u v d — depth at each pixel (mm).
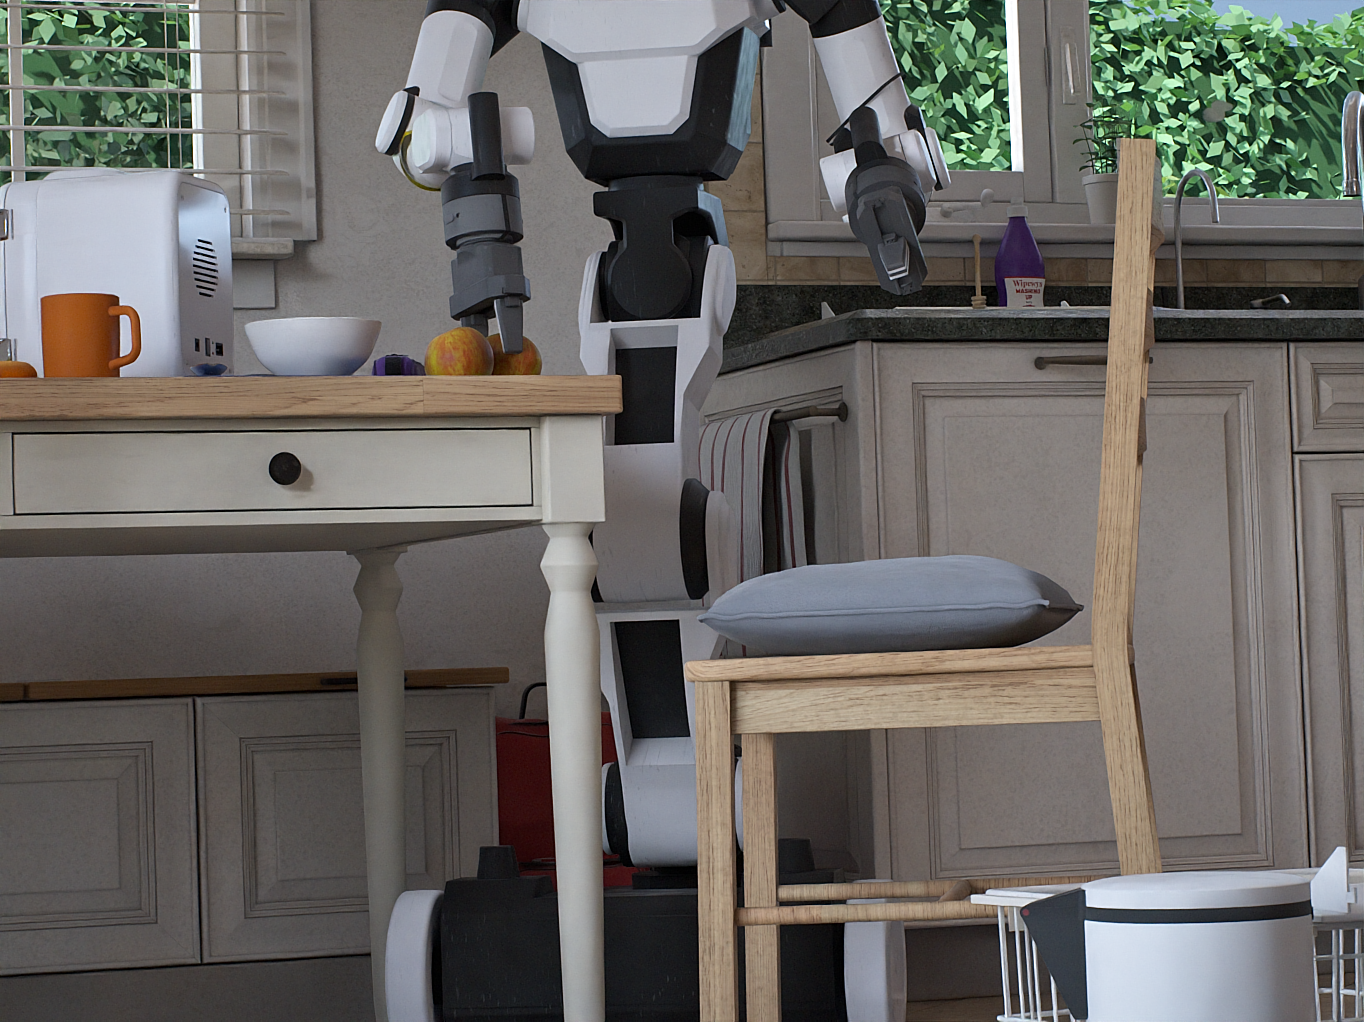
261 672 5275
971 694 3709
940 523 4966
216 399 3839
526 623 5413
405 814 4702
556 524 3987
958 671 3704
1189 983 2718
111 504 3834
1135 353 3694
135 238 4133
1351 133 5630
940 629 3748
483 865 4388
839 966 4293
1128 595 3690
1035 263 5606
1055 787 4993
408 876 4875
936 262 5657
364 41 5383
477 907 4333
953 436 4973
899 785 4919
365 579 4692
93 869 4731
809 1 4555
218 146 5346
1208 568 5090
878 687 3722
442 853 4899
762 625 3778
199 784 4783
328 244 5346
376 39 5389
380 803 4675
